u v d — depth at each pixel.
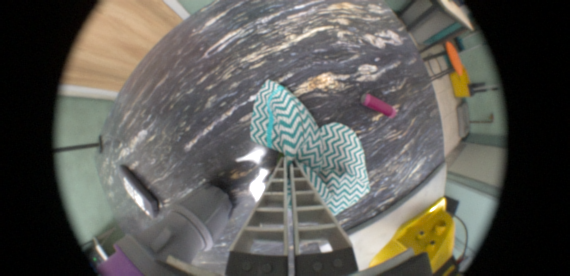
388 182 0.140
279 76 0.141
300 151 0.119
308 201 0.077
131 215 0.195
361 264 0.139
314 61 0.137
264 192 0.075
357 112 0.138
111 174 0.193
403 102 0.131
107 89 0.413
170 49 0.148
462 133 0.631
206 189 0.134
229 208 0.136
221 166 0.153
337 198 0.138
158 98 0.155
